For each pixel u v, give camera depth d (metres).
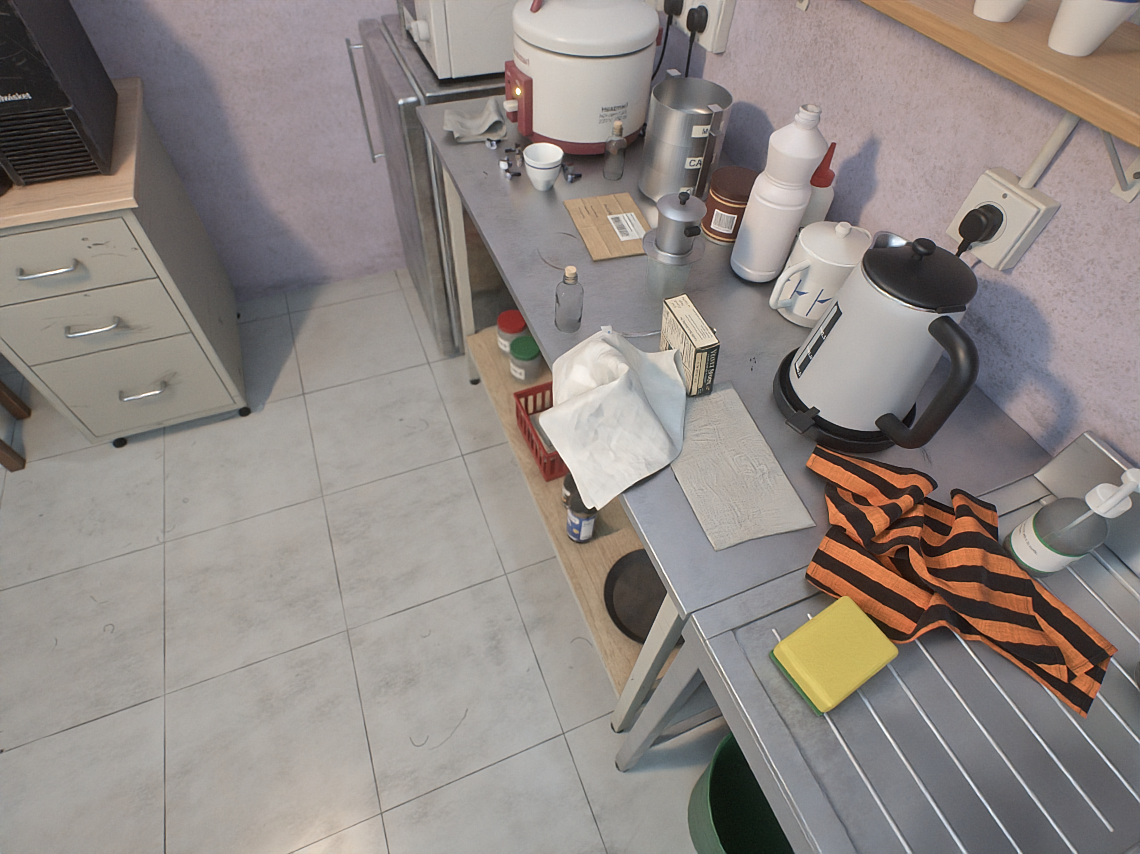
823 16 0.921
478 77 1.392
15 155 1.170
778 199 0.844
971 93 0.749
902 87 0.833
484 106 1.304
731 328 0.897
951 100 0.775
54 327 1.360
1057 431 0.765
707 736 1.328
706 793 0.993
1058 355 0.738
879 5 0.597
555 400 0.806
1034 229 0.707
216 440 1.761
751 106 1.123
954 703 0.586
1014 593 0.647
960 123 0.772
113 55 1.501
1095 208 0.661
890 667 0.603
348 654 1.403
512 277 0.949
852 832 0.516
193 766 1.251
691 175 1.035
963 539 0.654
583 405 0.717
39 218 1.176
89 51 1.336
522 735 1.313
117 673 1.356
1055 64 0.488
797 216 0.866
